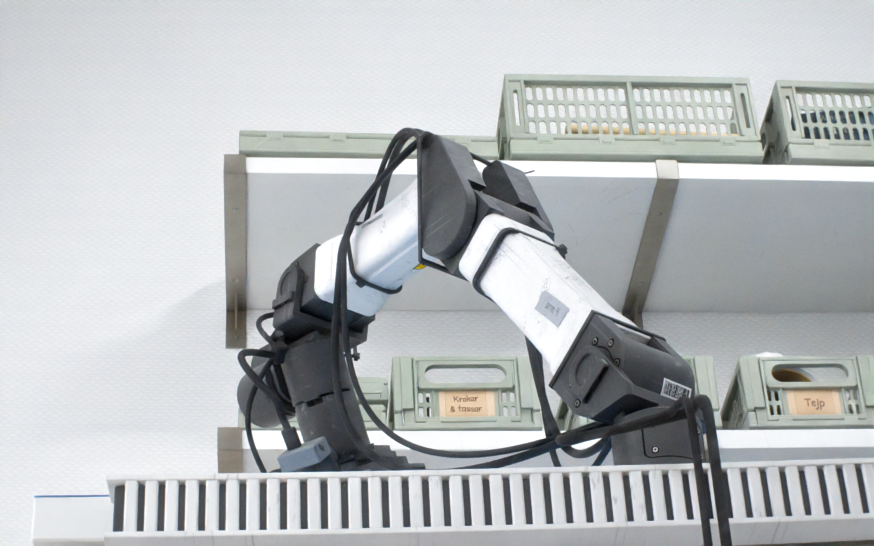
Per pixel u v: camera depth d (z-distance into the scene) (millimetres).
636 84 2552
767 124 2629
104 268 2687
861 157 2505
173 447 2529
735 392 2365
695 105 2542
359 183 2449
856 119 2554
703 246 2590
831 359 2324
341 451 1709
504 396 2614
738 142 2499
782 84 2567
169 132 2837
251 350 1701
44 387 2567
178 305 2660
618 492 1202
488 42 2986
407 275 1698
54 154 2798
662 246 2586
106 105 2858
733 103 2549
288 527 1180
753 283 2665
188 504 1186
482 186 1574
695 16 3053
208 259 2709
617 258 2603
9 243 2700
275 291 2631
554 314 1421
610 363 1317
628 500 1202
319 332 1767
